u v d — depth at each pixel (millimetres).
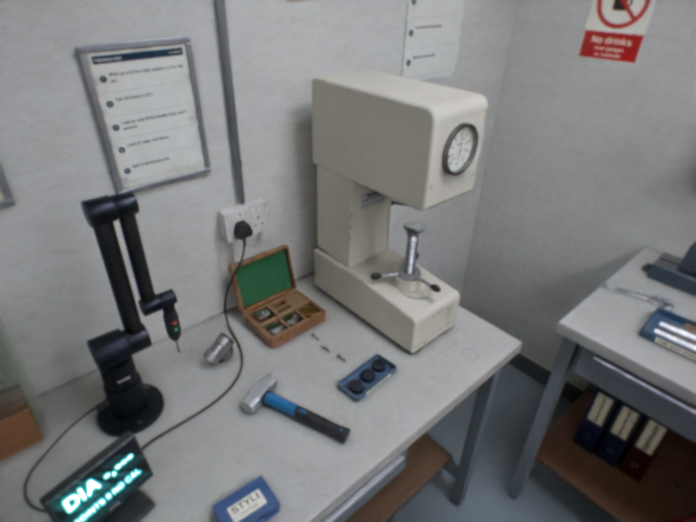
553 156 1909
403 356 1298
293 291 1484
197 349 1304
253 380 1211
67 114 950
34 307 1066
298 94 1305
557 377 1470
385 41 1438
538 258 2124
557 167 1912
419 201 1068
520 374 2407
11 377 1097
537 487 1878
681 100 1524
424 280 1291
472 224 2319
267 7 1139
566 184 1908
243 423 1096
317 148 1289
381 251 1472
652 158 1644
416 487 1658
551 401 1521
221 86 1144
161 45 1003
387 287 1330
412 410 1139
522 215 2110
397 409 1140
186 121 1113
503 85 1966
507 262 2260
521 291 2257
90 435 1059
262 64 1193
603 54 1645
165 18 997
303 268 1620
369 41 1396
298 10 1198
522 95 1919
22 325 1064
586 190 1856
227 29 1075
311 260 1631
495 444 2046
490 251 2314
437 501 1820
